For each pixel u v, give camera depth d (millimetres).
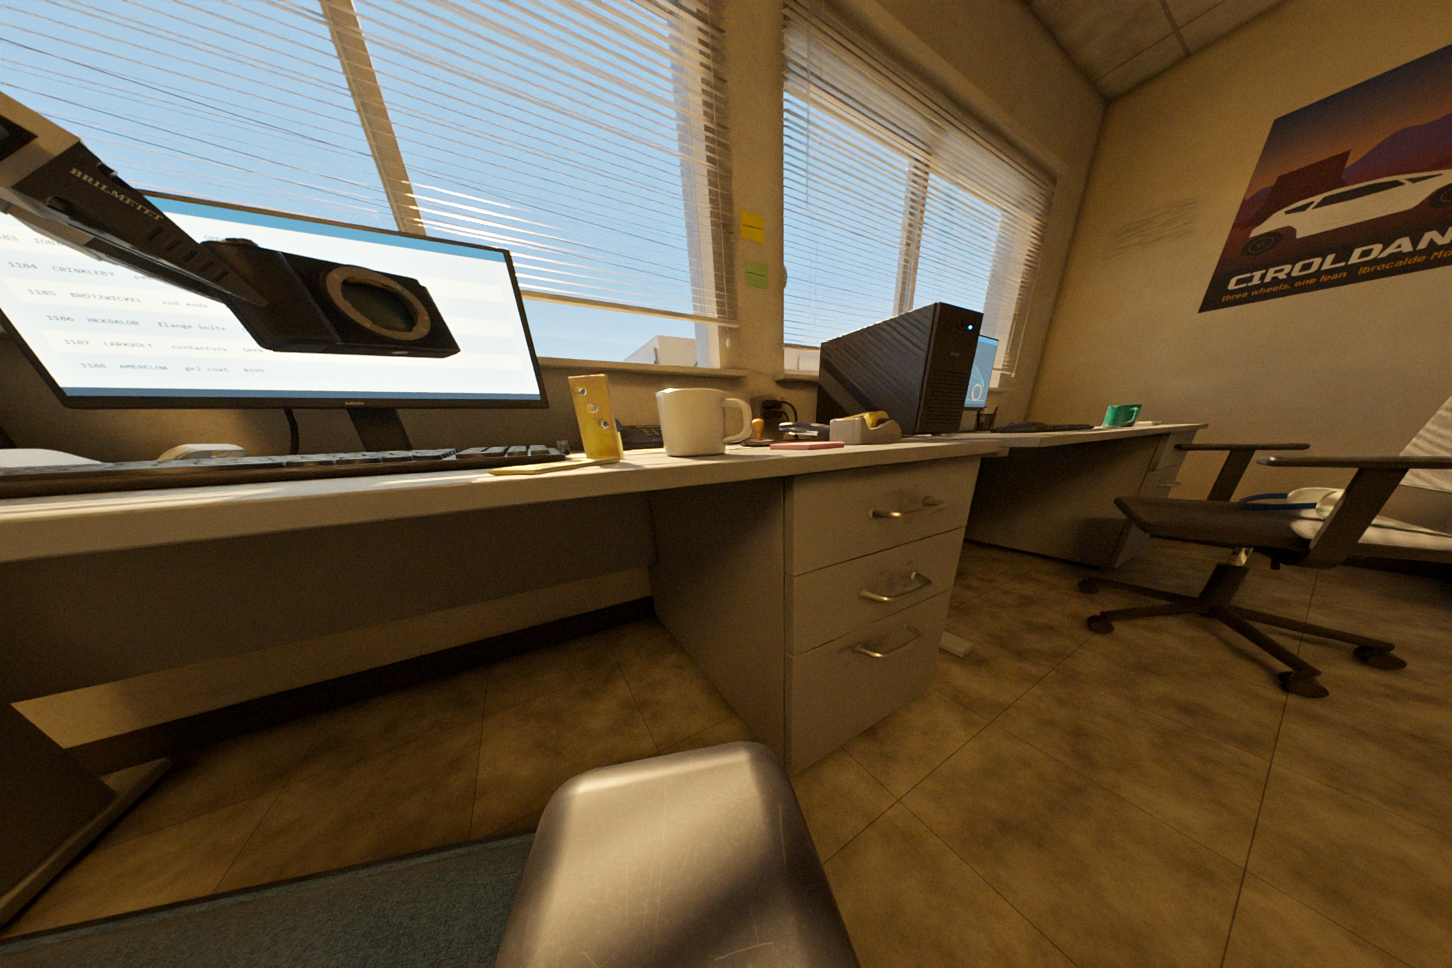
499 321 582
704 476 310
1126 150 1588
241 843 550
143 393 450
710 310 1021
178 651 565
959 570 1490
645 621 1171
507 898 189
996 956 403
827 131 966
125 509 164
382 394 549
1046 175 1493
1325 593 1187
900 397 902
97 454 568
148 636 545
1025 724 714
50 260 394
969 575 1436
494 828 557
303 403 515
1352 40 1159
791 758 578
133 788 617
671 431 407
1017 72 1281
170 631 554
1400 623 1004
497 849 219
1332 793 563
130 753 685
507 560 769
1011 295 1725
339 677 817
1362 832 509
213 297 228
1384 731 668
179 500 188
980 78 1208
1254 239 1387
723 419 422
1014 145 1343
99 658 527
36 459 349
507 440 842
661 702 810
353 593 654
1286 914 428
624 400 947
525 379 623
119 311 424
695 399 387
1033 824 535
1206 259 1488
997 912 440
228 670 721
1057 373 1971
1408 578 1270
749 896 60
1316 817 530
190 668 693
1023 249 1554
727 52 825
